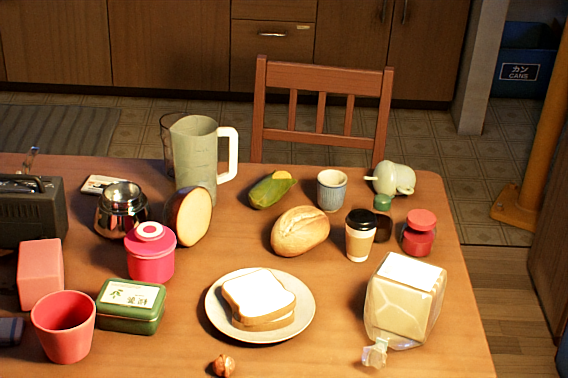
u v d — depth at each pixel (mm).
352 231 1714
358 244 1728
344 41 3519
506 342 2583
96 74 3608
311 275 1724
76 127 3496
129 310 1526
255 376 1490
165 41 3520
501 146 3552
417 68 3589
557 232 2522
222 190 1960
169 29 3490
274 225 1770
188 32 3497
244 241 1806
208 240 1803
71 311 1527
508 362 2514
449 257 1796
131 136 3470
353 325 1609
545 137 2930
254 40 3517
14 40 3519
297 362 1523
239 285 1615
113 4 3428
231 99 3754
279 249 1747
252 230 1840
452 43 3523
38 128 3469
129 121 3570
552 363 2519
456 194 3237
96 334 1556
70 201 1895
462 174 3357
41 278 1552
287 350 1546
